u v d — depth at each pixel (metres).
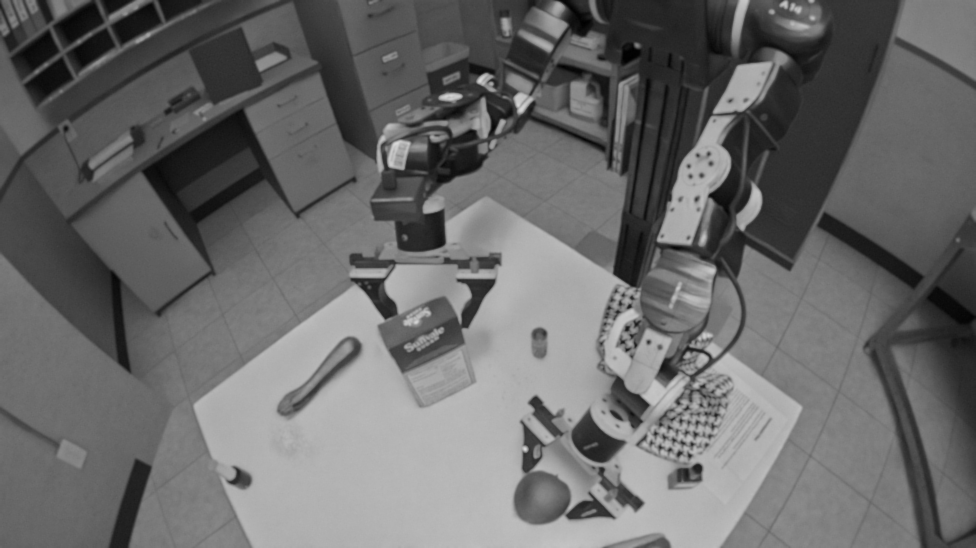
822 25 0.298
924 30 0.800
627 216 0.713
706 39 0.399
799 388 1.192
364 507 0.495
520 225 0.814
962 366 1.029
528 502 0.429
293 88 1.719
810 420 1.108
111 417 1.101
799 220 1.348
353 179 2.261
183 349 1.632
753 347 1.332
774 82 0.332
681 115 0.550
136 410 1.227
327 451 0.553
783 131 0.356
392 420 0.579
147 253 1.585
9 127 1.165
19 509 0.627
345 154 2.117
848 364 1.200
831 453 1.015
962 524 0.652
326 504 0.499
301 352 0.674
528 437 0.461
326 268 1.857
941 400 0.983
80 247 1.667
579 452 0.395
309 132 1.902
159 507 1.138
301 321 1.668
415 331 0.465
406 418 0.579
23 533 0.608
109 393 1.110
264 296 1.789
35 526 0.664
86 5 1.117
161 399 1.368
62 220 1.563
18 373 0.747
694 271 0.339
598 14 0.491
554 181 2.074
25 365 0.778
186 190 2.126
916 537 0.719
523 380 0.599
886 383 1.107
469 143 0.452
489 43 2.758
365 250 1.903
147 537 1.054
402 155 0.398
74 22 1.189
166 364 1.583
